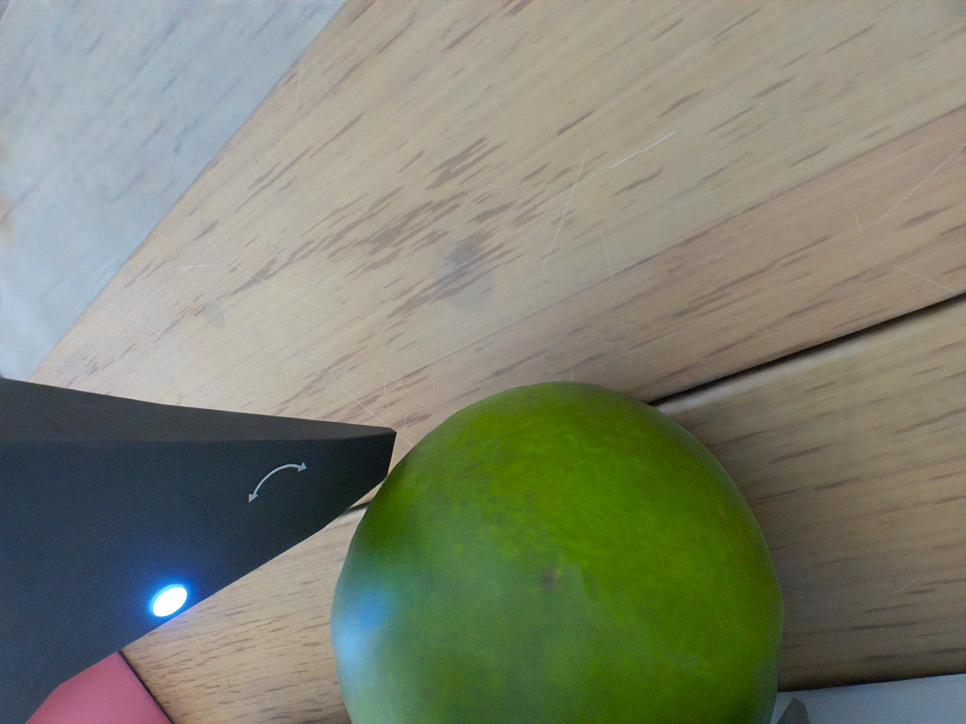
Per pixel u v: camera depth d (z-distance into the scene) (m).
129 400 0.105
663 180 0.134
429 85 0.149
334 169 0.168
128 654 0.321
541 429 0.113
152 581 0.109
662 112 0.130
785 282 0.131
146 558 0.107
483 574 0.100
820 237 0.126
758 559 0.113
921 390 0.128
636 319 0.147
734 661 0.103
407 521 0.110
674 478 0.110
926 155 0.114
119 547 0.102
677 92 0.127
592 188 0.141
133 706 0.316
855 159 0.119
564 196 0.144
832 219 0.124
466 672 0.100
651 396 0.153
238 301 0.200
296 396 0.204
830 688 0.151
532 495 0.105
